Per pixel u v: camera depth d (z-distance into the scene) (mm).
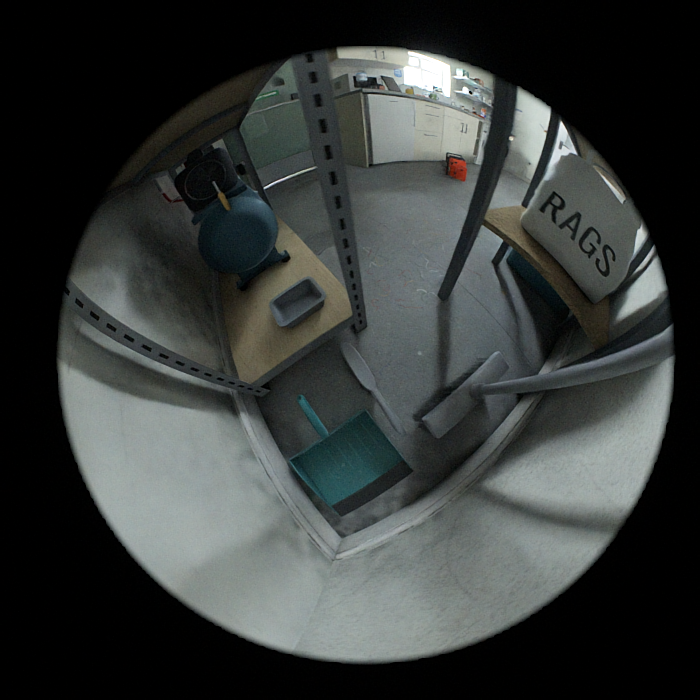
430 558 161
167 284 286
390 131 836
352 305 426
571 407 211
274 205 1004
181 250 388
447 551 158
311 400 499
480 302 572
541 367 470
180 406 218
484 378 376
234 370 479
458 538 174
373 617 63
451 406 362
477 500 237
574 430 163
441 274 624
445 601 61
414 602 78
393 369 514
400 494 394
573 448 139
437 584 98
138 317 166
